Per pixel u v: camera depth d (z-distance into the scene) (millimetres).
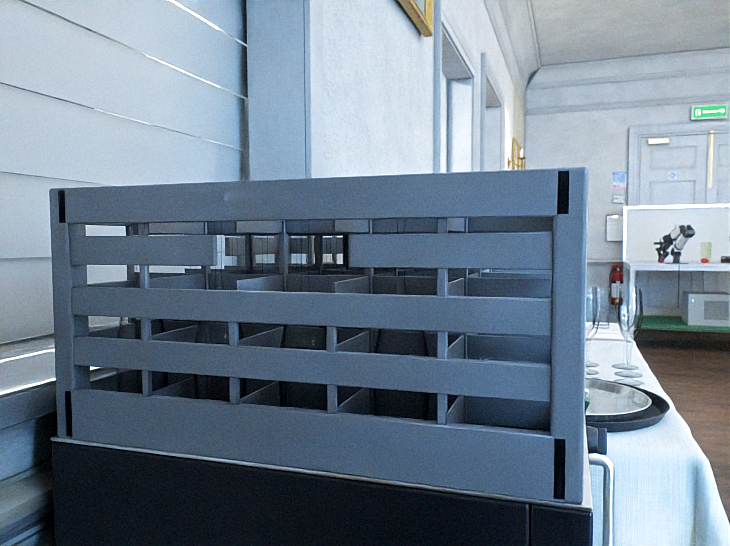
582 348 440
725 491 2621
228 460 543
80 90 952
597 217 7336
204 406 548
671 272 7117
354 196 490
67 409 600
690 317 6030
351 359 501
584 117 7321
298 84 1323
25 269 892
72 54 937
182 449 558
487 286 564
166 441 564
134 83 1069
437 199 468
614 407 1165
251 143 1369
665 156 7069
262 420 529
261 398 589
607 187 7281
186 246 547
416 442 485
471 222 566
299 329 630
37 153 888
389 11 1925
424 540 487
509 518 464
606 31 6101
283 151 1344
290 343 634
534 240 448
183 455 558
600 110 7259
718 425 3543
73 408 597
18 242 870
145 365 569
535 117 7503
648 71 7032
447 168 3623
